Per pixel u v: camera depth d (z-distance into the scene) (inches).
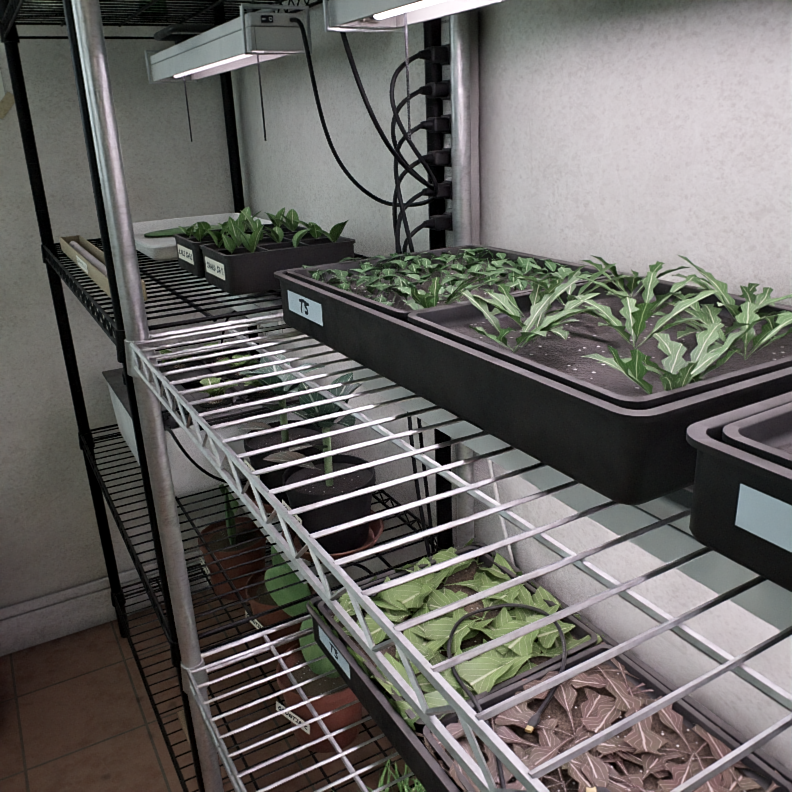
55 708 67.19
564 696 32.23
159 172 69.74
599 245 32.81
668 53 27.67
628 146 30.25
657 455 16.54
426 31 37.79
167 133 69.13
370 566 63.58
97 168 31.72
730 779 27.78
